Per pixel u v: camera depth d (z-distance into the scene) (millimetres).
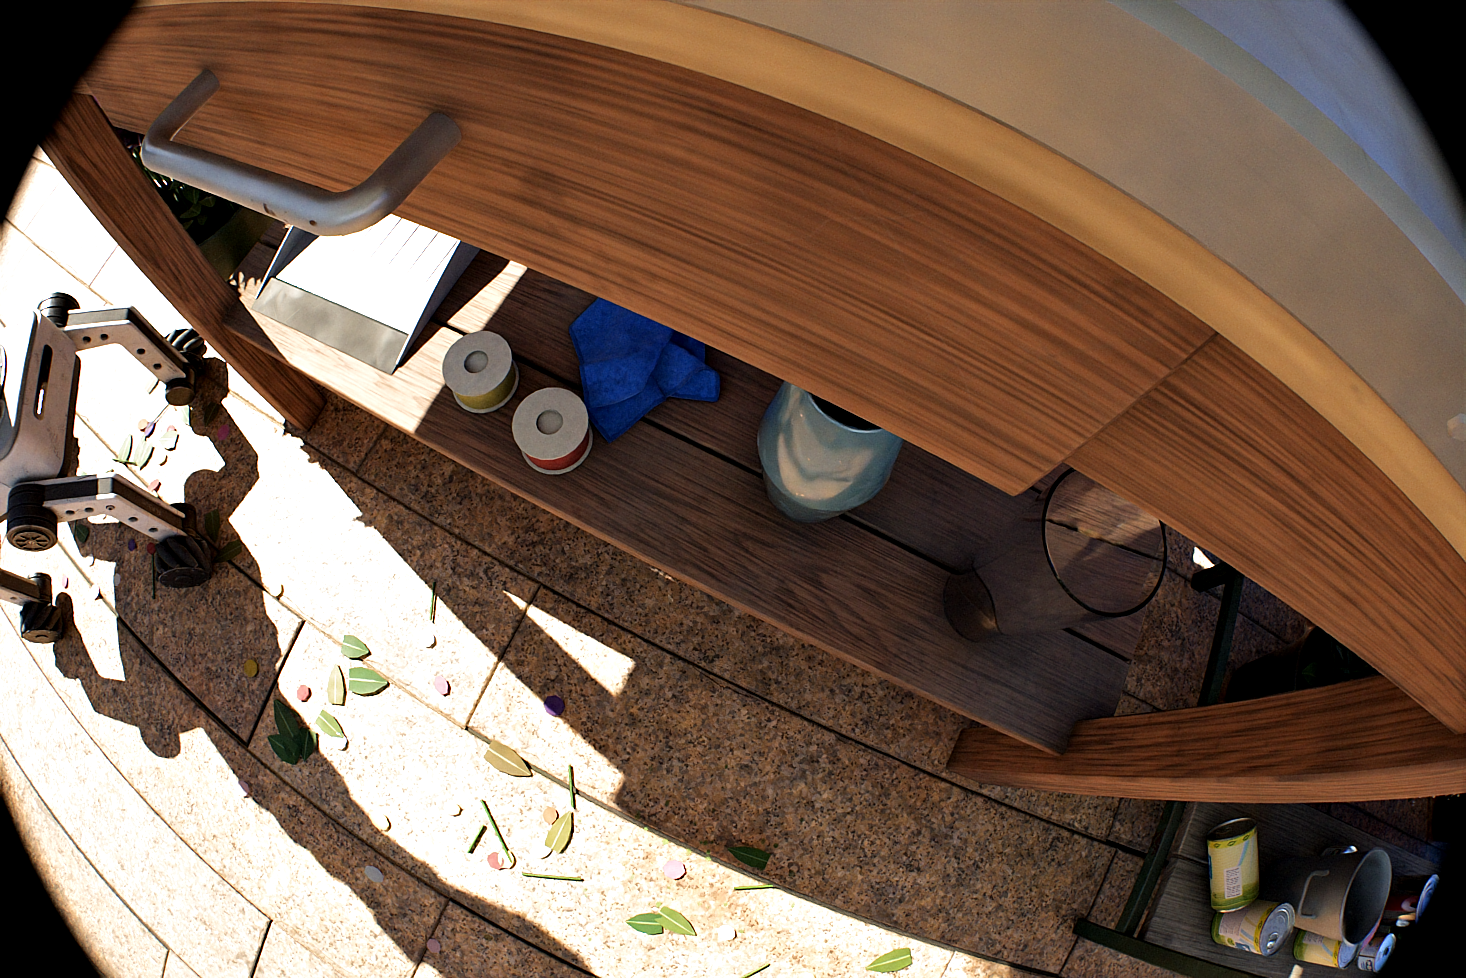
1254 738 344
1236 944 620
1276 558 170
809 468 499
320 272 670
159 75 156
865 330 153
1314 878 591
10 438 478
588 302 685
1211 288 68
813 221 129
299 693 813
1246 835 653
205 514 868
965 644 615
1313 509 143
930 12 55
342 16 114
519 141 141
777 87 75
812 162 114
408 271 677
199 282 584
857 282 139
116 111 194
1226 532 175
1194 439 152
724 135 117
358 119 153
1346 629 176
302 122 162
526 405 604
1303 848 718
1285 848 718
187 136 196
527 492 622
